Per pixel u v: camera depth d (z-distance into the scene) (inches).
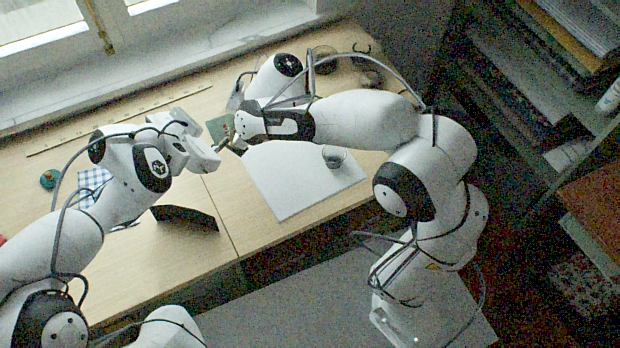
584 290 82.50
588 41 61.82
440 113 31.69
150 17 60.30
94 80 60.18
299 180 55.23
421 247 35.41
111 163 37.10
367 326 51.70
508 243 89.53
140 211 39.72
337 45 66.02
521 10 70.06
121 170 37.23
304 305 52.82
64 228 29.79
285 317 52.16
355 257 55.63
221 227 52.27
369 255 55.76
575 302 81.35
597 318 82.31
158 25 61.77
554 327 81.87
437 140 30.12
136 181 37.18
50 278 28.09
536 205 80.89
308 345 50.70
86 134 58.35
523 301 84.08
